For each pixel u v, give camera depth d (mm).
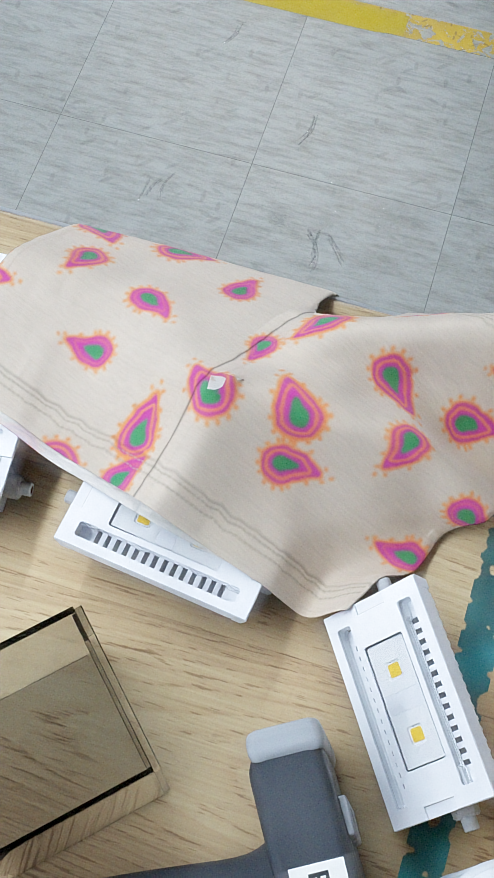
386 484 549
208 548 533
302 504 548
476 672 547
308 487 548
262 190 1698
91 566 568
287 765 459
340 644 535
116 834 518
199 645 553
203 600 531
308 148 1729
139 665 549
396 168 1715
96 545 542
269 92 1772
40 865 512
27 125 1745
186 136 1738
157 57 1799
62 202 1688
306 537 549
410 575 515
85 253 617
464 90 1775
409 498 555
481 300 1624
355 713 525
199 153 1725
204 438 530
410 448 540
